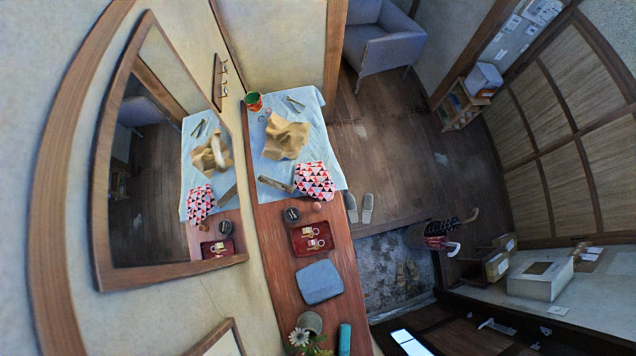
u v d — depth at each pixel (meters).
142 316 0.180
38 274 0.059
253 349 0.490
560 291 0.567
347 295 0.872
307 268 0.883
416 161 1.946
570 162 0.876
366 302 1.812
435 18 1.423
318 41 1.069
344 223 0.949
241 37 0.917
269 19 0.851
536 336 0.486
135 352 0.135
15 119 0.053
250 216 0.912
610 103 0.426
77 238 0.119
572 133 0.821
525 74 1.169
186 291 0.311
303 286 0.865
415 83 2.174
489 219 1.801
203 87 0.580
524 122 1.385
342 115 2.054
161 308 0.226
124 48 0.199
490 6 0.780
